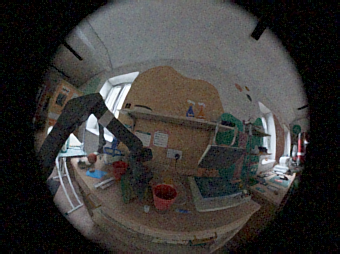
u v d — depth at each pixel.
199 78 0.817
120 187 0.220
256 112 0.669
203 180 0.310
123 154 0.591
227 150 0.244
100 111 0.137
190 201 0.227
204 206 0.166
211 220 0.095
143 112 0.524
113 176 0.274
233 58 0.594
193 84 0.795
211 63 0.853
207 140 0.651
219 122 0.303
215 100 0.735
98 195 0.105
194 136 0.667
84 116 0.101
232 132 0.645
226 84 0.789
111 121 0.173
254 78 0.636
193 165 0.610
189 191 0.314
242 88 0.773
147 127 0.710
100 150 0.448
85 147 0.708
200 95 0.756
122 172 0.287
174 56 0.907
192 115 0.583
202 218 0.116
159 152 0.654
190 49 0.742
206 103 0.731
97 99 0.116
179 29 0.448
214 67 0.881
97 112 0.129
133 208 0.135
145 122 0.722
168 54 0.885
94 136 0.736
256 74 0.545
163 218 0.122
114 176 0.265
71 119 0.060
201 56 0.803
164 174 0.510
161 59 0.969
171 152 0.608
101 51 0.511
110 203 0.107
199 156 0.624
